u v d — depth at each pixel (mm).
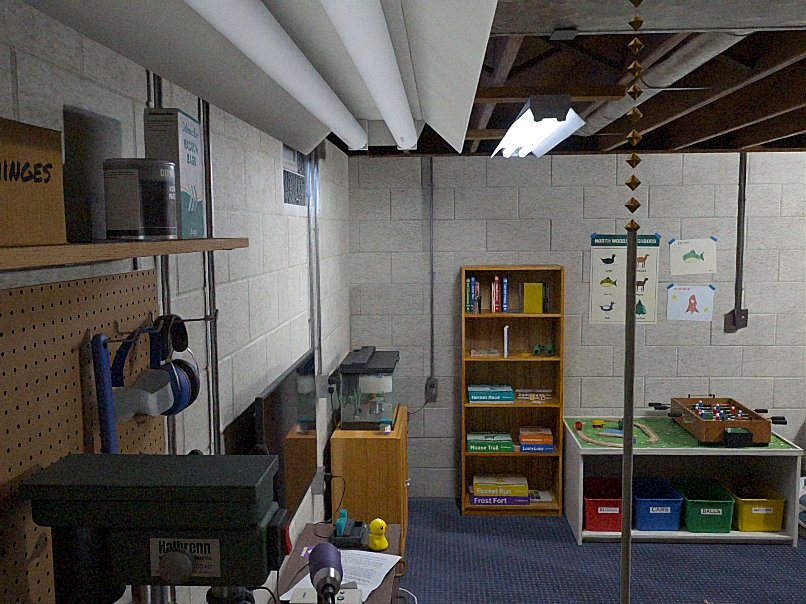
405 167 4632
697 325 4639
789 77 2958
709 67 2714
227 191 2041
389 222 4670
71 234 1182
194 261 1767
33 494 936
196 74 598
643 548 4033
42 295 1049
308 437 2707
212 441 1904
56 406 1086
